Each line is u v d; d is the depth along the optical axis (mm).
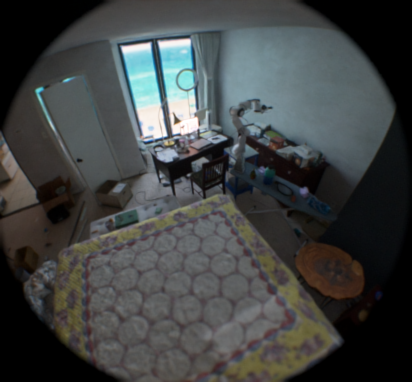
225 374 877
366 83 1574
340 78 1824
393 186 1411
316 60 2003
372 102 1594
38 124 2581
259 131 2887
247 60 3142
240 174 2432
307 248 1841
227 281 1371
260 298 1256
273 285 1318
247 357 933
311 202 1908
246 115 3751
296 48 2183
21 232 2806
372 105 1607
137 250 1623
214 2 762
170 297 1302
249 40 2902
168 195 3311
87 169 2852
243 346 996
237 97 3831
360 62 1529
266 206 2997
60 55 2189
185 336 1105
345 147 2063
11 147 2538
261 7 883
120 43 3164
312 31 1870
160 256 1563
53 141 2824
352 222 1846
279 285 1312
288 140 2849
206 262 1497
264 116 3260
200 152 3010
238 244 1608
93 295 1317
